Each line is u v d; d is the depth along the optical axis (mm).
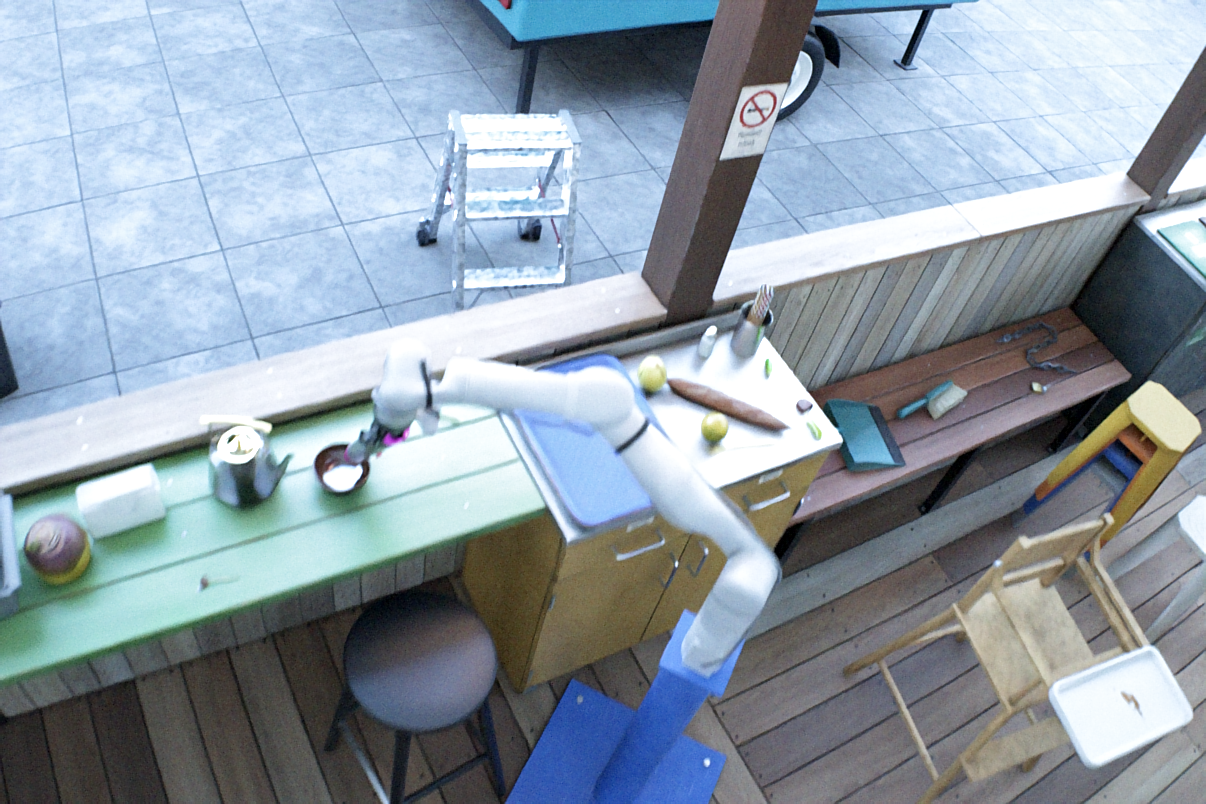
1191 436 2904
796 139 4911
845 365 3130
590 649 2629
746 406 2302
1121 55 6919
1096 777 2828
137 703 2438
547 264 3898
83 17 4537
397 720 1839
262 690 2546
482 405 1469
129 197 3711
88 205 3638
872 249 2704
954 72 5907
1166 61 7125
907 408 3048
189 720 2443
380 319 3532
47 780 2244
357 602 2757
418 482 1962
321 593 2615
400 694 1877
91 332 3227
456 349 2150
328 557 1810
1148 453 2939
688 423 2274
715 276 2357
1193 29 7943
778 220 4406
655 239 2329
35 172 3709
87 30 4462
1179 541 3581
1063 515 3548
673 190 2201
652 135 4664
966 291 3169
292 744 2466
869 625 3065
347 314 3519
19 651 1549
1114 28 7314
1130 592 3359
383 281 3661
